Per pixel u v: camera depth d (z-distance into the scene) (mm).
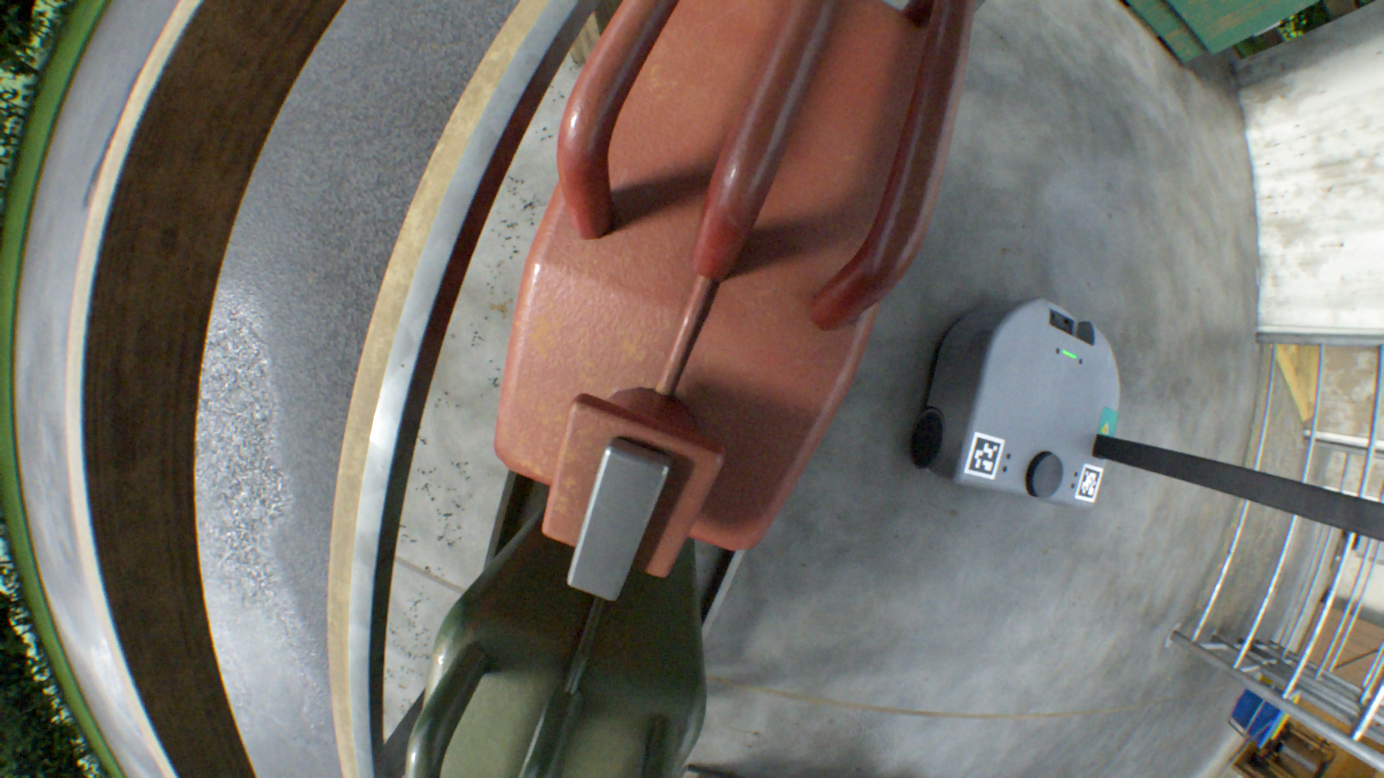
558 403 213
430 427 698
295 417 683
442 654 202
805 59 122
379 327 362
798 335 191
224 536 696
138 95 56
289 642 727
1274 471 841
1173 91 679
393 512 292
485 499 713
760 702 771
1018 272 713
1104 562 787
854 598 756
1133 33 657
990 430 571
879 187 186
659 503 171
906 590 760
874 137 184
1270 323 702
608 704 212
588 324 194
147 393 114
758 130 123
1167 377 753
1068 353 566
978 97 677
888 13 177
